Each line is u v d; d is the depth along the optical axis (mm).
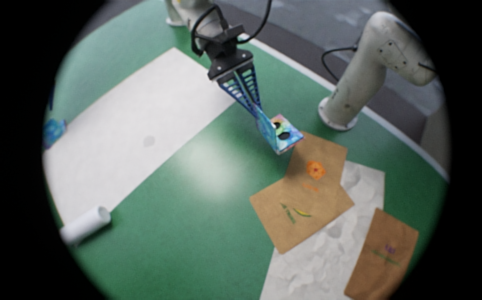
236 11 2266
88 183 453
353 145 508
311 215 426
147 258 384
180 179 464
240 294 359
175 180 462
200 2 299
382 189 452
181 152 495
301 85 600
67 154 489
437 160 1058
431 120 1466
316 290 360
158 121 536
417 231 403
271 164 483
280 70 628
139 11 824
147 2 866
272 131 340
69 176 460
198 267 381
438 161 1039
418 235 400
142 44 697
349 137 519
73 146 500
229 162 484
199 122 535
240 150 499
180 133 520
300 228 415
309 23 2161
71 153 490
